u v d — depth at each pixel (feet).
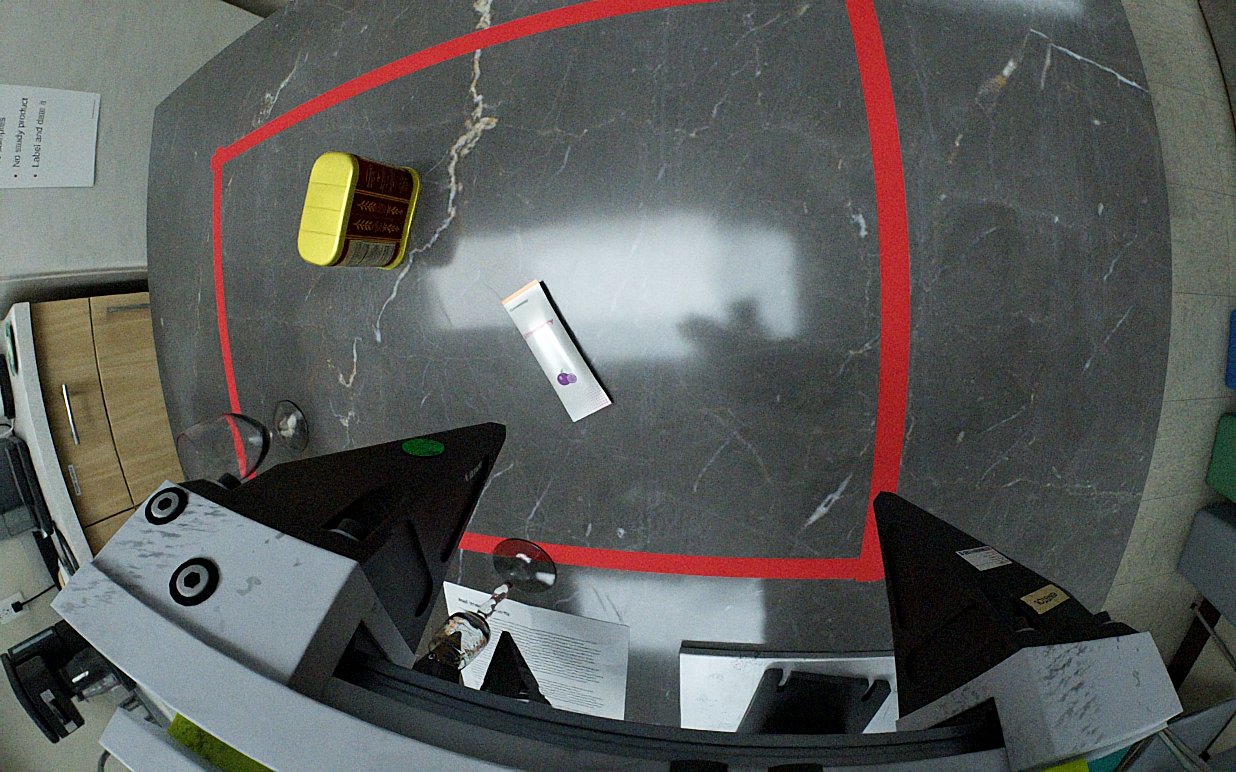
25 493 1.679
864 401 1.073
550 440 1.292
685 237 1.094
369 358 1.393
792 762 0.166
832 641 1.224
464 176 1.191
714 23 0.952
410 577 0.242
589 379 1.191
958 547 0.287
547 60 1.067
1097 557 0.967
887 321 1.021
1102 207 0.803
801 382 1.101
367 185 1.035
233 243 1.482
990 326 0.957
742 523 1.211
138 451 2.391
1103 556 0.960
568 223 1.153
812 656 1.224
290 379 1.518
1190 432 2.476
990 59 0.799
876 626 1.182
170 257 1.638
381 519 0.235
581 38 1.034
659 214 1.097
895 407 1.056
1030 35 0.742
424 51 1.135
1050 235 0.866
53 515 1.791
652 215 1.101
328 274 1.374
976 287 0.948
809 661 1.212
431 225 1.245
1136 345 0.843
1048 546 1.008
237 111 1.364
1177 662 2.657
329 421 1.501
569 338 1.191
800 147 0.983
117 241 1.847
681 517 1.249
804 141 0.977
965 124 0.865
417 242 1.267
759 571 1.229
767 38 0.933
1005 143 0.847
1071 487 0.964
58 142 1.267
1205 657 2.255
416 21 1.118
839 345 1.062
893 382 1.045
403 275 1.300
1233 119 1.686
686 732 0.178
